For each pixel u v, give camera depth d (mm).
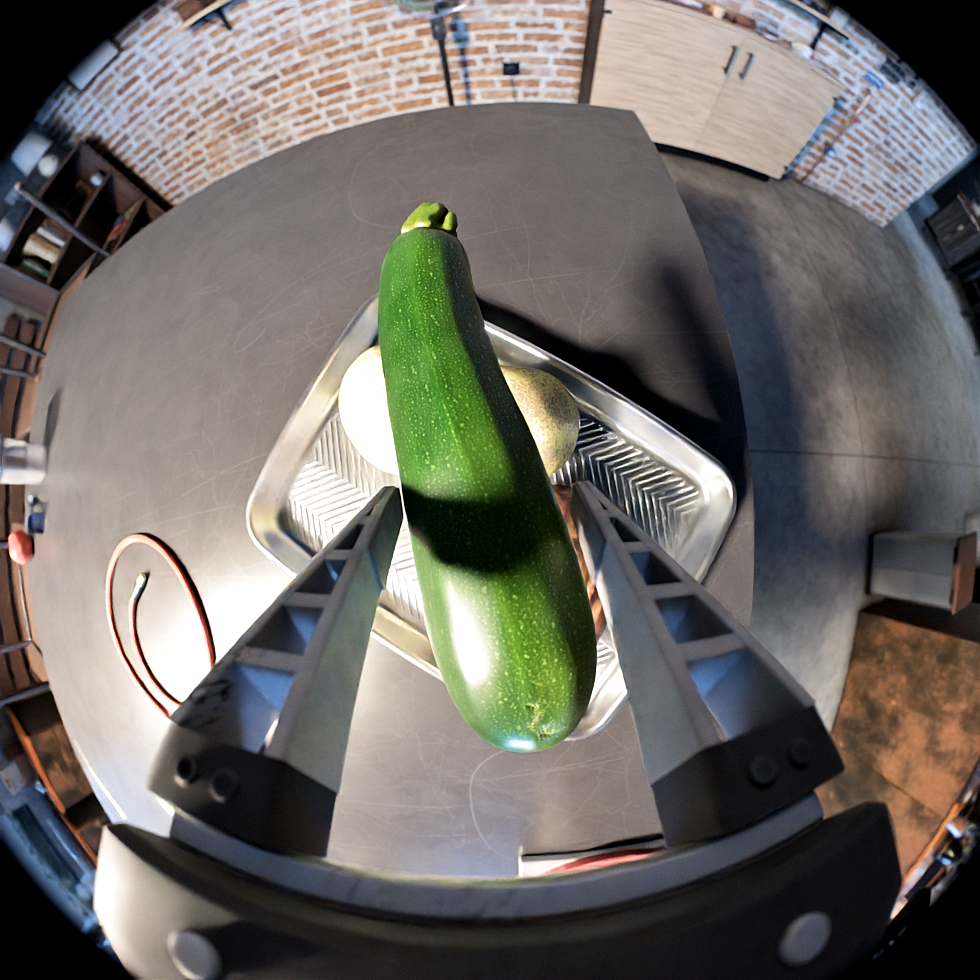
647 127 973
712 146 973
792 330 1079
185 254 292
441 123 278
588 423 251
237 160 1095
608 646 239
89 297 315
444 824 242
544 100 1053
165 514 271
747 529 241
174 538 269
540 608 81
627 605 61
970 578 474
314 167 285
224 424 270
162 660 266
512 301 260
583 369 254
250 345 273
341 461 260
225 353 275
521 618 80
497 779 242
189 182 1082
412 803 245
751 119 711
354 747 250
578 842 234
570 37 634
